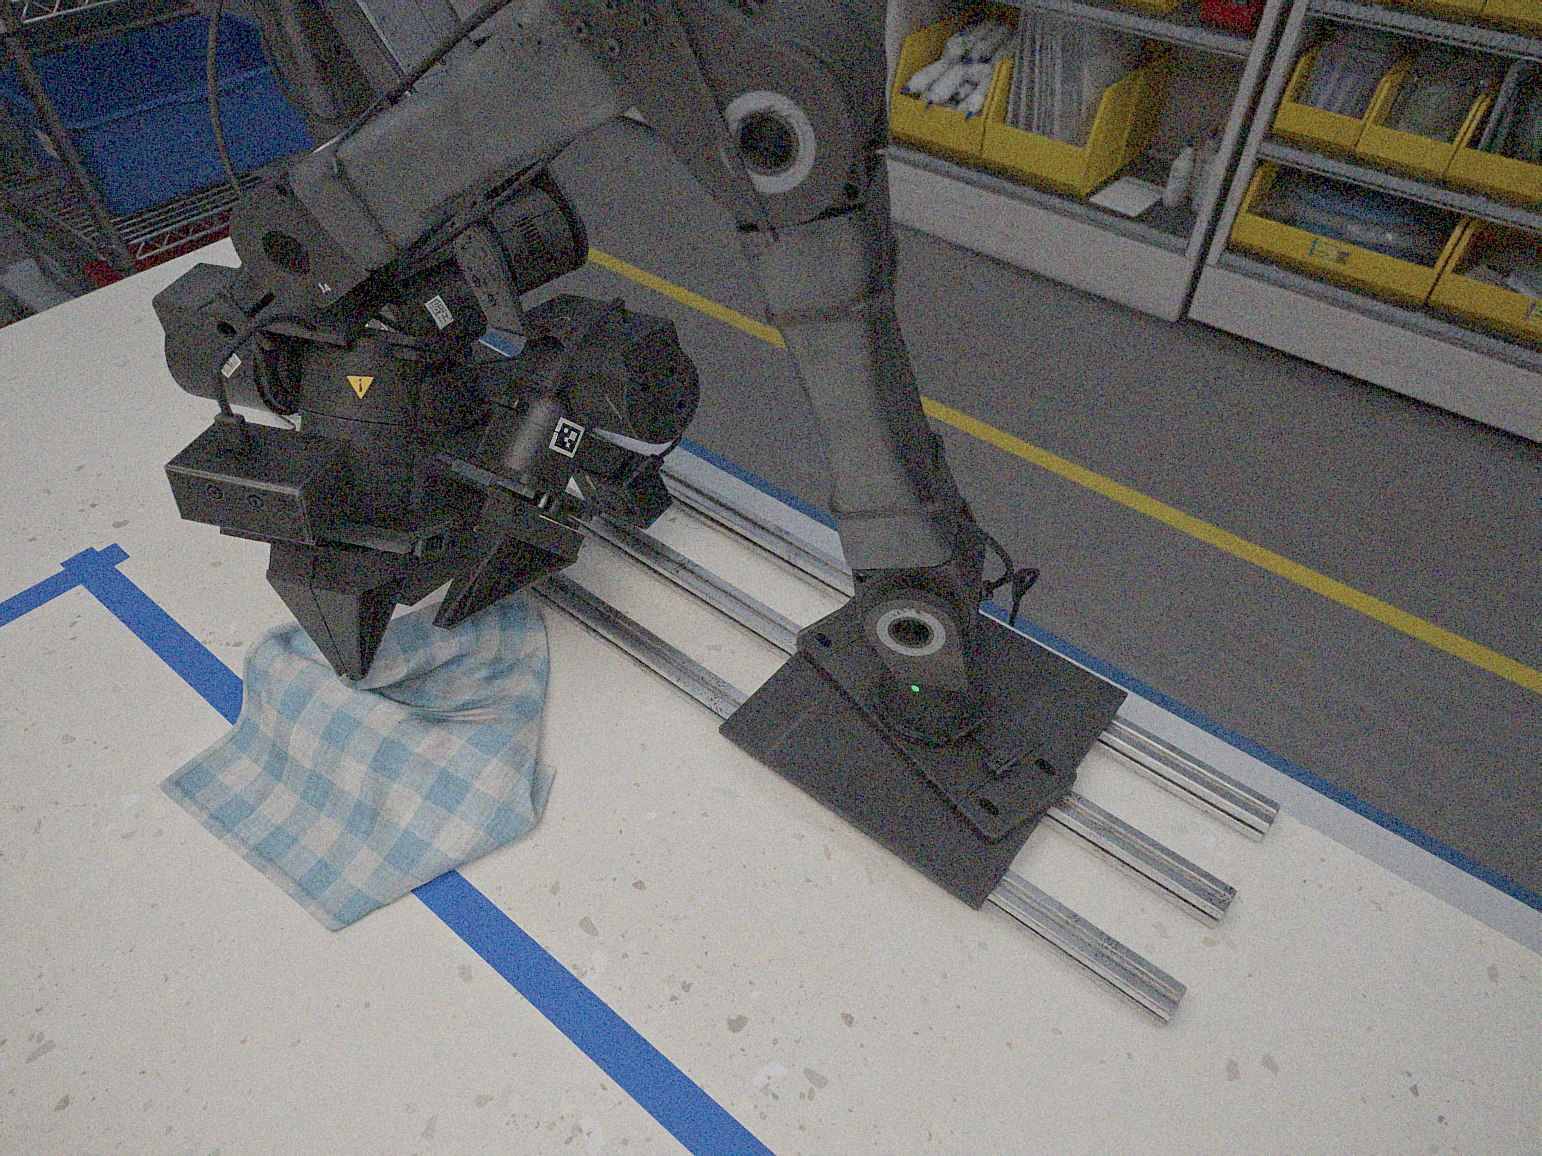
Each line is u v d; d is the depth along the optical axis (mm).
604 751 648
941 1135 492
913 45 2581
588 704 675
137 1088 506
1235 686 1683
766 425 2178
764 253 412
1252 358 2367
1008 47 2585
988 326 2460
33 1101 501
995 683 655
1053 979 546
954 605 531
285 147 1756
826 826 611
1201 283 2374
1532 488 2043
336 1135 491
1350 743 1604
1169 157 2607
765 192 381
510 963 551
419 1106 500
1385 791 1542
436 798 588
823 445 478
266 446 474
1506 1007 537
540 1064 514
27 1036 523
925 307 2520
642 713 670
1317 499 2016
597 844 602
